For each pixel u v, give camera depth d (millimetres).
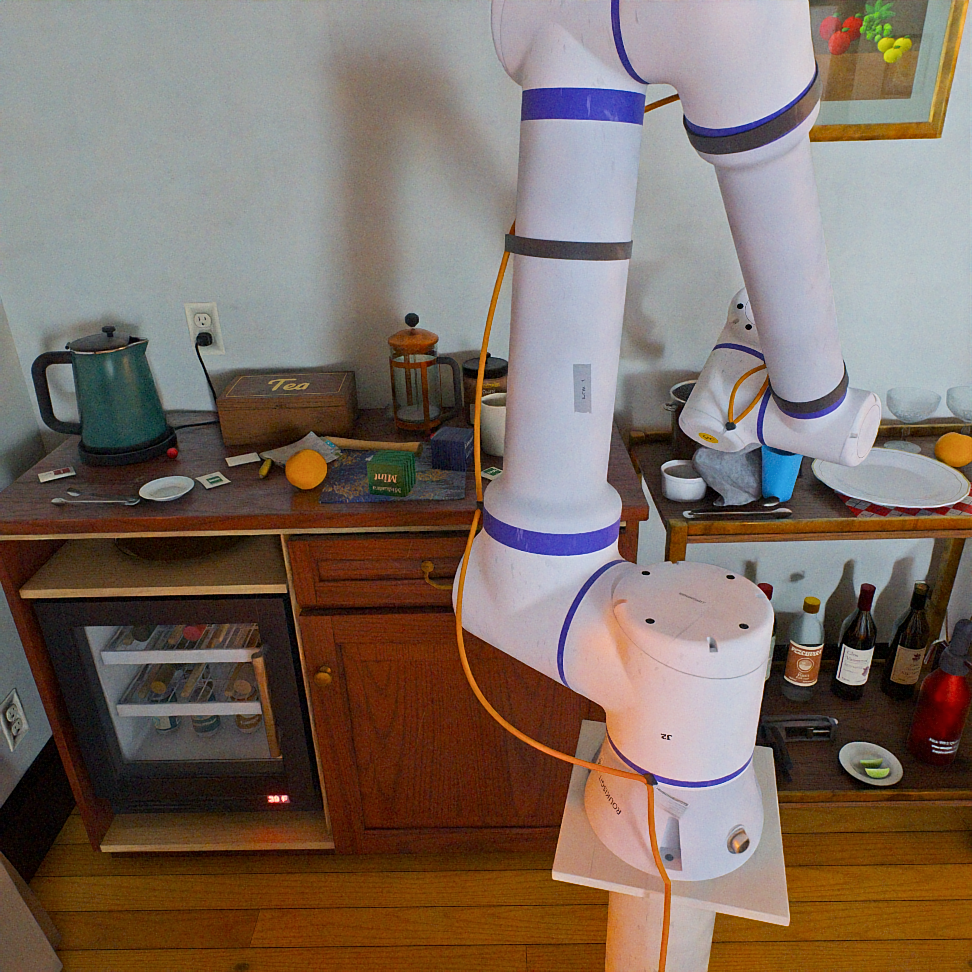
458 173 1549
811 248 789
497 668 1414
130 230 1600
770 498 1426
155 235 1604
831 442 995
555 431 809
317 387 1569
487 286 1643
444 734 1482
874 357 1702
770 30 606
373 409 1723
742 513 1386
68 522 1291
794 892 1610
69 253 1620
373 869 1688
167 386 1742
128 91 1491
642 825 823
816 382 933
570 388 792
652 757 792
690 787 793
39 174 1555
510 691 1437
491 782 1533
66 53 1465
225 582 1389
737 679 740
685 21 613
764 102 649
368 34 1448
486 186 1559
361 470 1422
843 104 1479
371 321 1676
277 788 1597
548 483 831
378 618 1369
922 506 1359
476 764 1513
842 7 1411
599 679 808
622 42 656
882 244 1601
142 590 1385
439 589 1343
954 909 1566
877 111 1484
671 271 1627
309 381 1606
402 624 1374
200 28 1446
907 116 1487
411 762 1512
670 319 1670
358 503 1308
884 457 1565
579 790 933
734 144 681
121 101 1498
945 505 1407
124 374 1449
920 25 1422
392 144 1527
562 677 855
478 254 1615
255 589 1382
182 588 1382
